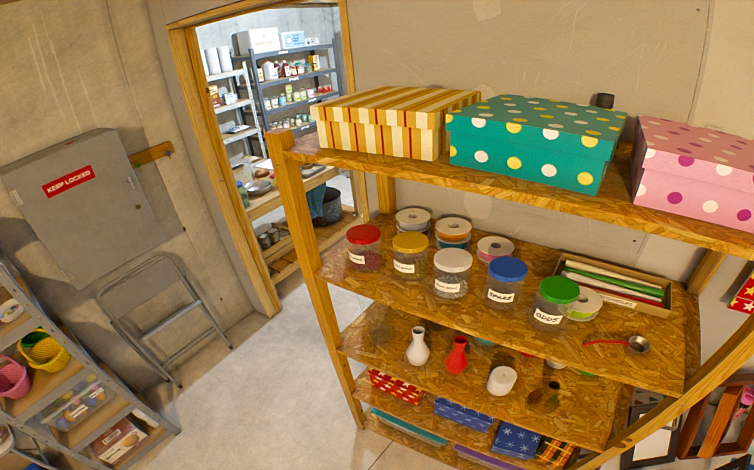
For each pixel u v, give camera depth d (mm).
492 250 864
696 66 484
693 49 468
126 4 1099
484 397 905
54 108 1060
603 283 740
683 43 473
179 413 1674
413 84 845
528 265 850
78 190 1088
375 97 647
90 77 1131
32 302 887
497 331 678
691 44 465
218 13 1004
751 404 691
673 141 393
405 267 806
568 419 805
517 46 658
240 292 2270
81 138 1104
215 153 1623
